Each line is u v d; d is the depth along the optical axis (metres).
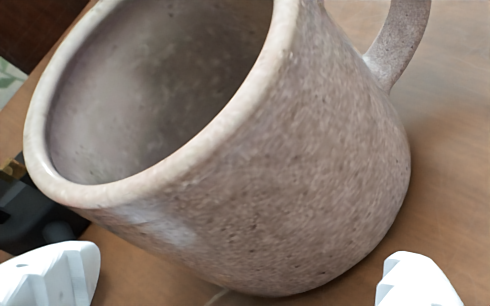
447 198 0.212
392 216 0.210
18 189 0.298
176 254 0.188
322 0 0.182
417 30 0.209
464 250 0.201
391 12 0.214
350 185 0.186
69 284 0.105
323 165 0.175
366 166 0.189
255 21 0.213
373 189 0.195
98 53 0.212
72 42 0.205
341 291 0.217
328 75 0.169
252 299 0.234
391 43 0.214
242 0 0.206
